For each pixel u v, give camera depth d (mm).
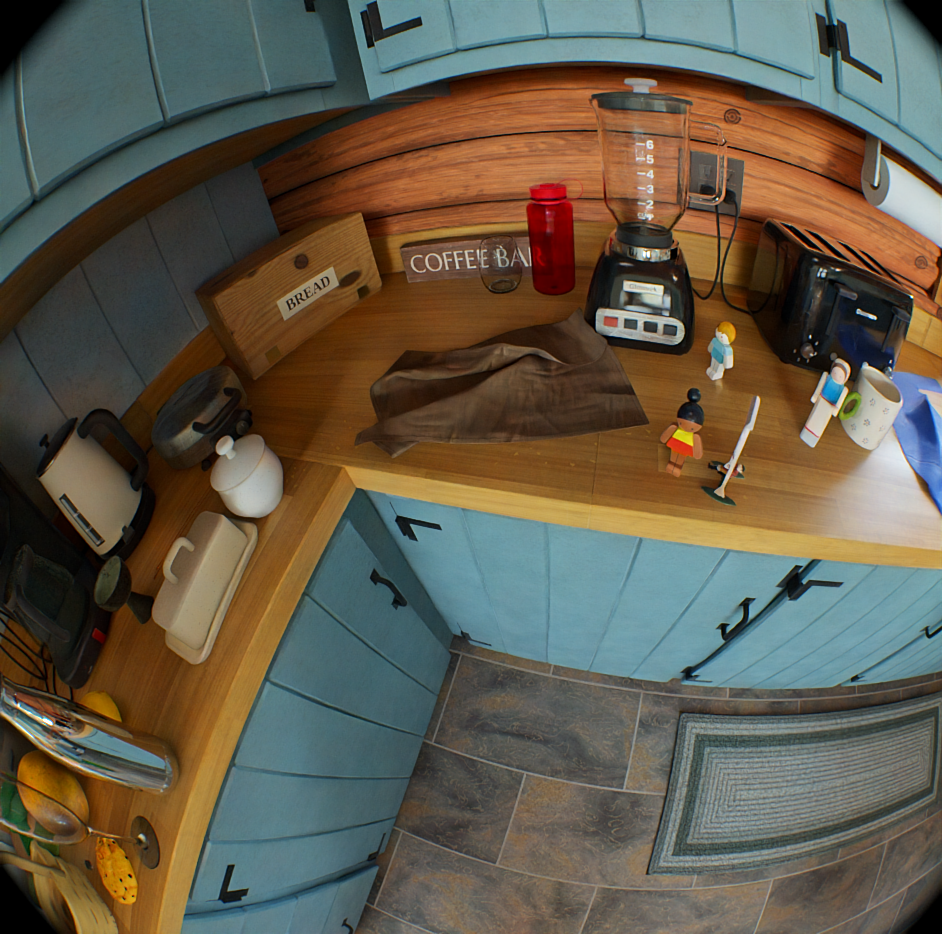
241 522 428
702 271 677
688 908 492
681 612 561
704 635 602
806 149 382
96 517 382
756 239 590
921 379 400
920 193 183
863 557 291
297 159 731
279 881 326
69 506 339
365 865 631
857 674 624
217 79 174
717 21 169
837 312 365
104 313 478
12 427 294
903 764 426
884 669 548
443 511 533
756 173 487
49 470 298
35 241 93
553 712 1009
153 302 596
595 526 408
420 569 788
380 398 559
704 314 594
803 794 593
